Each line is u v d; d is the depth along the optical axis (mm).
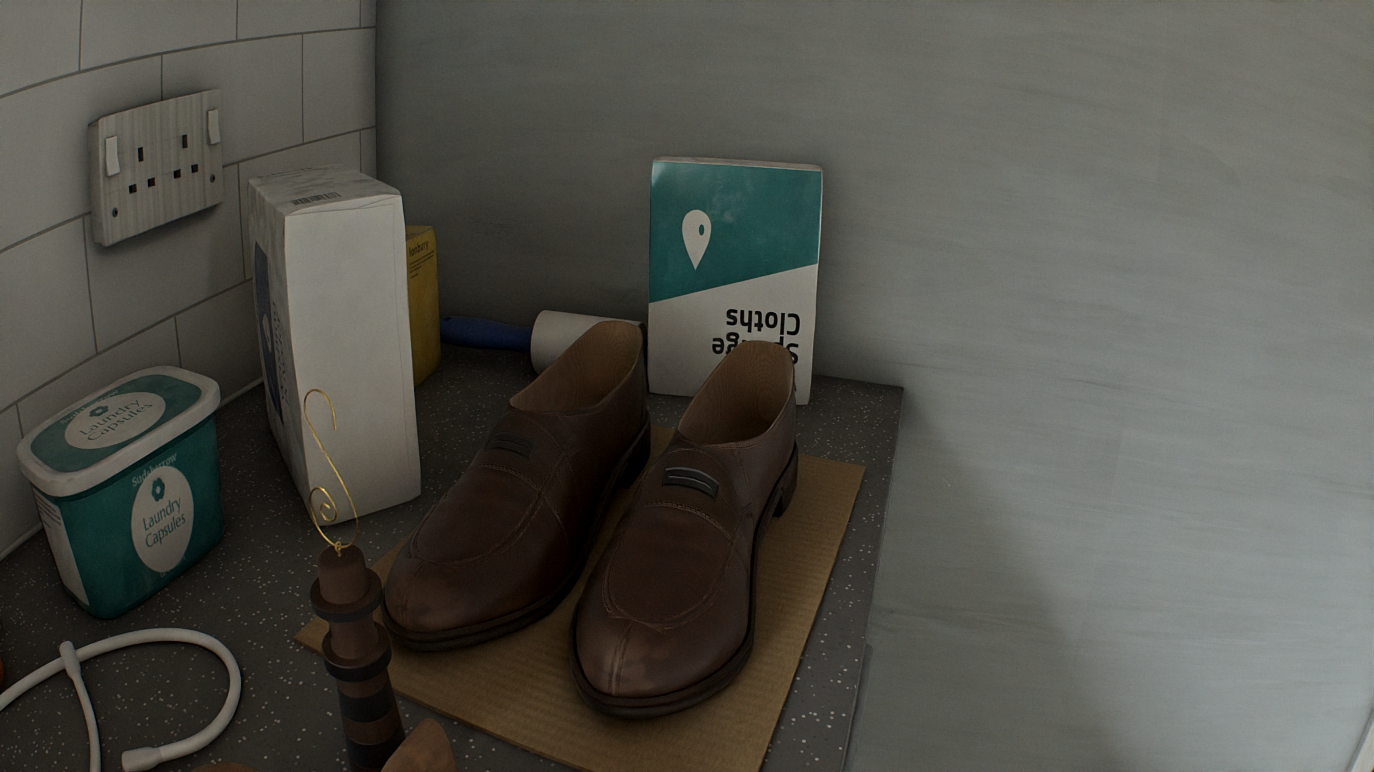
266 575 468
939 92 719
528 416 503
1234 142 647
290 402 517
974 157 727
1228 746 806
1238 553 748
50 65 419
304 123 758
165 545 435
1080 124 690
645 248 837
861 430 712
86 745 301
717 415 611
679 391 758
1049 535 803
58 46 423
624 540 455
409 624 406
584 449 524
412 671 407
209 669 381
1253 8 605
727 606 427
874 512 590
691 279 728
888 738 921
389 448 545
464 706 389
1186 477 746
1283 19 596
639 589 419
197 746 323
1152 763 840
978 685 871
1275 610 749
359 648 314
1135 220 698
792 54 746
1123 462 762
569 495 496
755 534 517
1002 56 694
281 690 380
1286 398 692
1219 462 731
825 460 652
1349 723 749
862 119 745
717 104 777
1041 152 708
